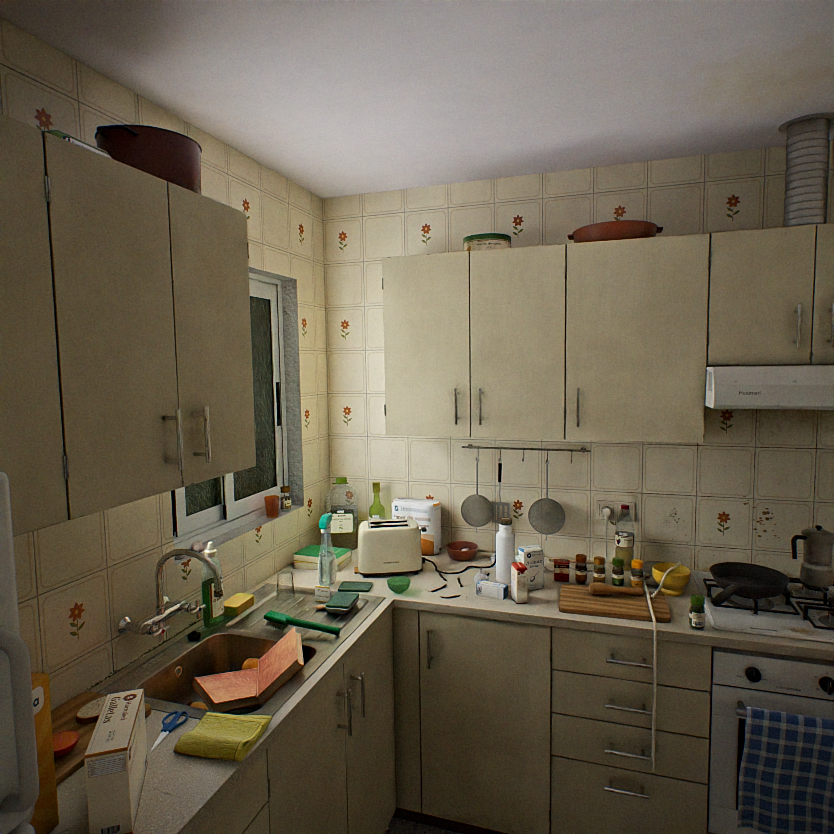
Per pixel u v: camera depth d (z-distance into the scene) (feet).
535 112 5.904
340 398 8.998
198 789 3.786
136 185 4.008
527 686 6.439
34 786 2.099
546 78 5.201
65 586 4.742
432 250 8.350
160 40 4.511
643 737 6.096
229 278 4.991
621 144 6.807
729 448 7.375
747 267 6.198
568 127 6.292
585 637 6.195
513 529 8.328
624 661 5.963
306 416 8.447
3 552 2.129
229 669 6.004
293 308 8.201
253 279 7.668
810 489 7.136
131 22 4.271
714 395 5.952
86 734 4.279
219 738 4.181
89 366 3.667
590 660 6.199
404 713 6.937
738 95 5.590
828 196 6.825
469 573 7.621
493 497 8.379
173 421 4.375
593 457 7.901
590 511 7.974
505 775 6.607
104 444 3.782
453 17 4.266
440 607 6.658
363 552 7.478
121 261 3.894
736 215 7.133
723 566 6.888
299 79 5.155
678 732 5.982
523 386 7.038
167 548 5.829
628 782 6.184
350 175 7.776
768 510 7.298
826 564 6.524
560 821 6.453
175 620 5.950
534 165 7.487
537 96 5.550
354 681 5.846
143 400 4.092
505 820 6.654
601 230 6.718
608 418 6.766
